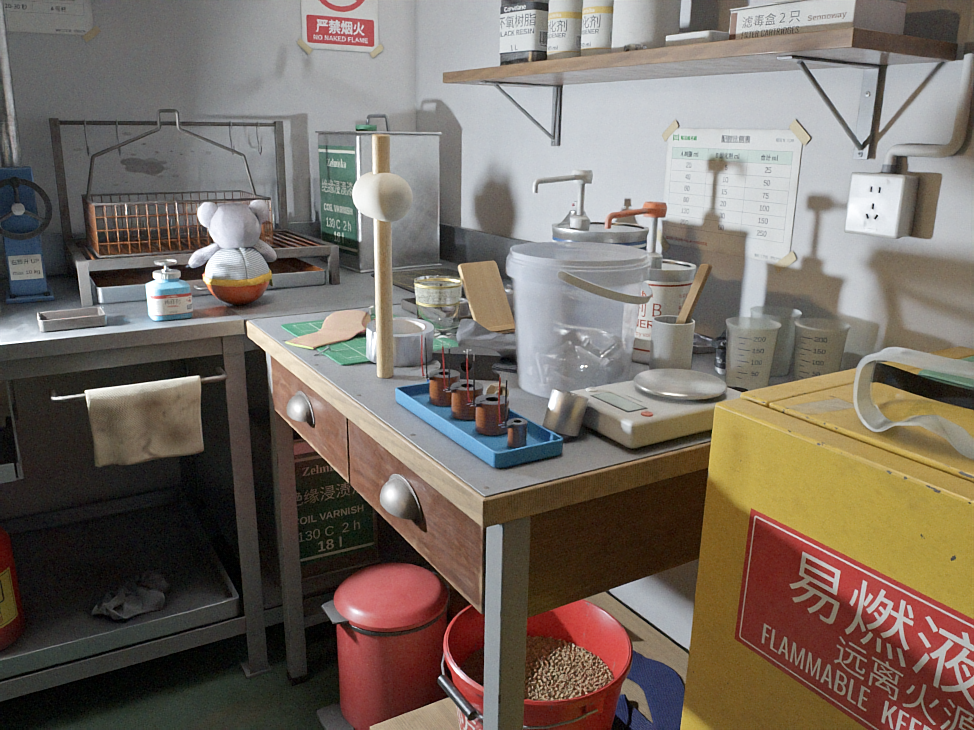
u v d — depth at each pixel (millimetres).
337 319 1472
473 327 1353
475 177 2086
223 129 2067
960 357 980
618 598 1790
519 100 1869
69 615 1668
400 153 2004
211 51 2004
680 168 1455
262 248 1633
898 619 657
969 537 597
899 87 1082
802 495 727
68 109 1874
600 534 907
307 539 1789
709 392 957
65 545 1951
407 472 1008
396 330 1288
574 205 1559
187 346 1493
